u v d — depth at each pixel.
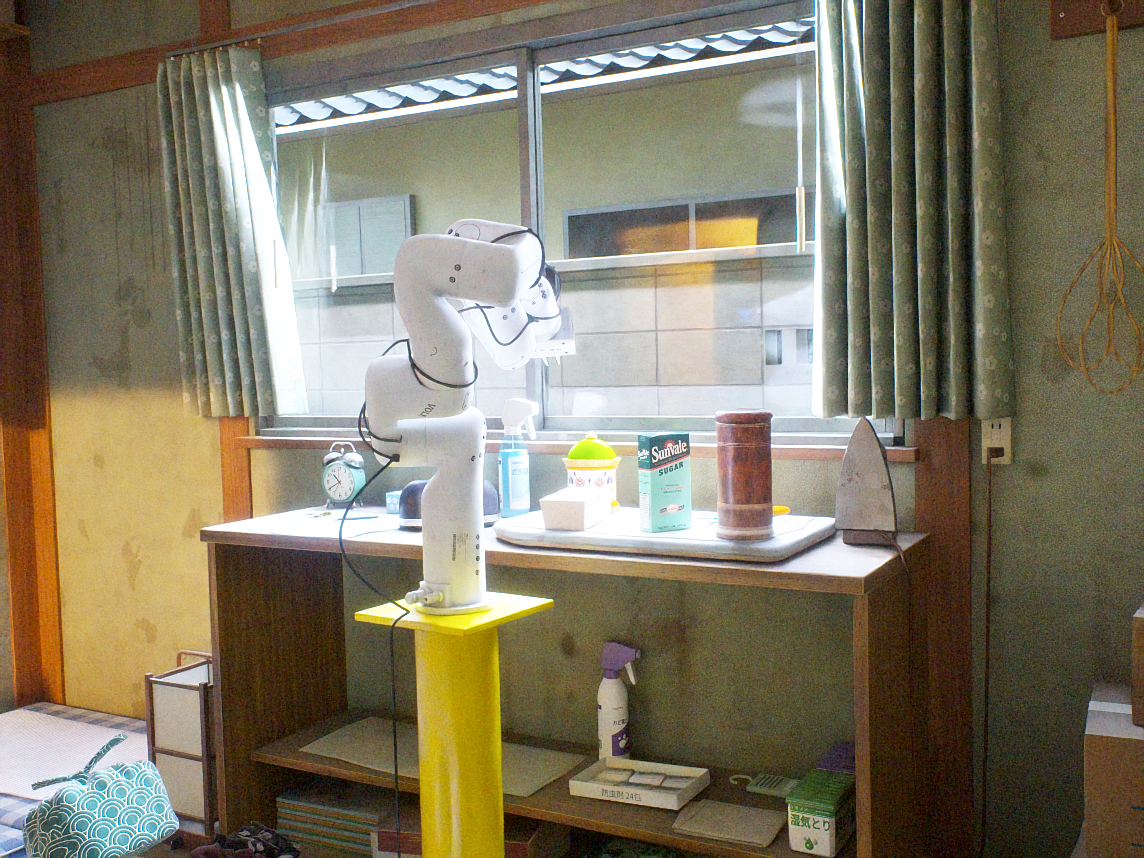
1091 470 2.035
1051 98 2.029
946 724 2.177
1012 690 2.125
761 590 2.357
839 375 2.218
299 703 2.724
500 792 1.777
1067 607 2.069
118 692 3.372
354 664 2.915
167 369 3.184
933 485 2.160
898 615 1.954
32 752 2.986
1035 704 2.107
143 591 3.291
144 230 3.194
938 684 2.179
